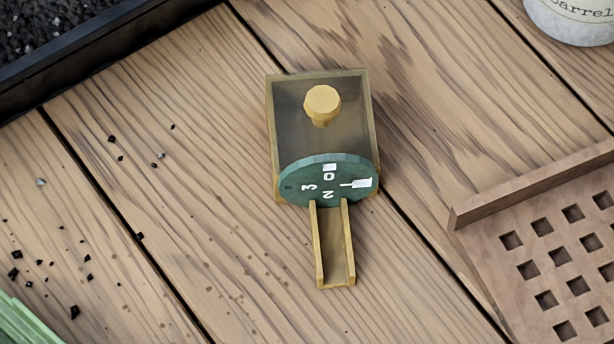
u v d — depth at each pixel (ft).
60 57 2.365
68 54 2.439
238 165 2.480
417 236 2.422
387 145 2.503
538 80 2.565
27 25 2.458
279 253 2.405
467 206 2.359
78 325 2.345
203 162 2.482
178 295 2.394
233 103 2.536
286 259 2.400
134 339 2.334
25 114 2.524
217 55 2.581
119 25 2.397
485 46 2.597
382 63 2.579
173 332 2.340
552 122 2.526
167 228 2.424
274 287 2.377
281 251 2.406
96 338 2.335
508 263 2.369
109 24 2.378
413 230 2.430
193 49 2.587
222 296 2.368
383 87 2.556
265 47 2.610
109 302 2.363
